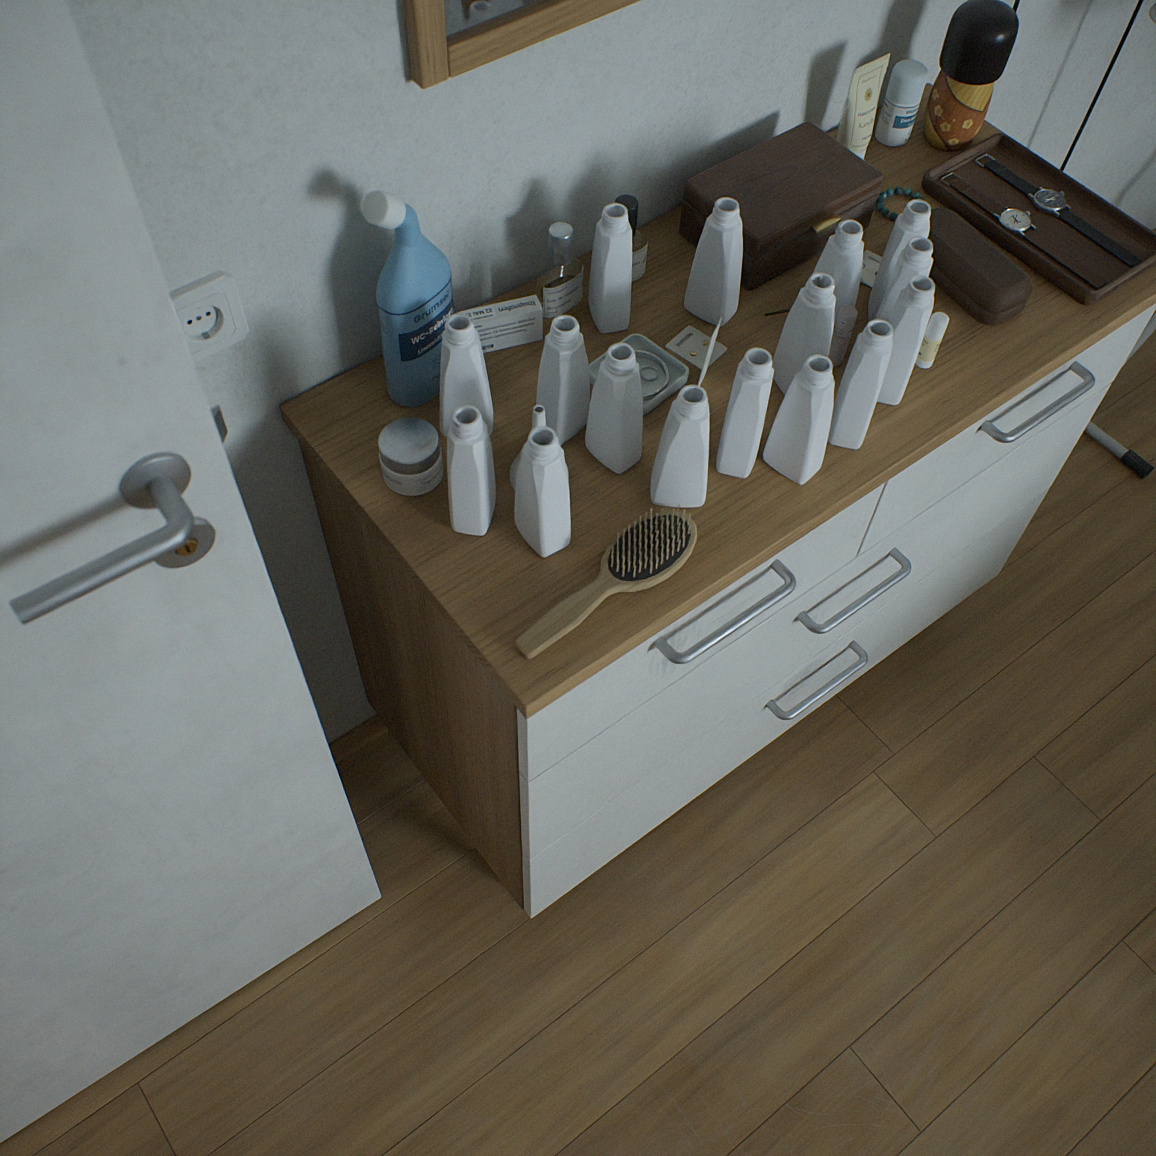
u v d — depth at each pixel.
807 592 1.367
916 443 1.217
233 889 1.415
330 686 1.704
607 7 1.103
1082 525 2.169
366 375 1.250
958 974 1.705
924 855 1.805
